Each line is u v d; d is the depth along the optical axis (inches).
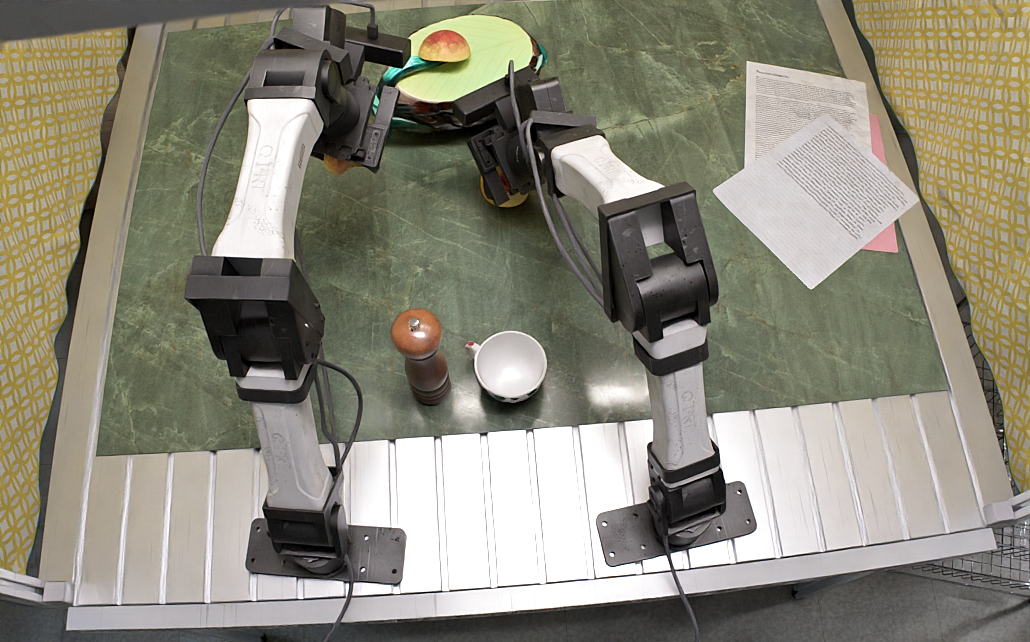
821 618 71.49
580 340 43.87
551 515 39.83
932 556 38.95
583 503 40.58
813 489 40.55
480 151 42.42
